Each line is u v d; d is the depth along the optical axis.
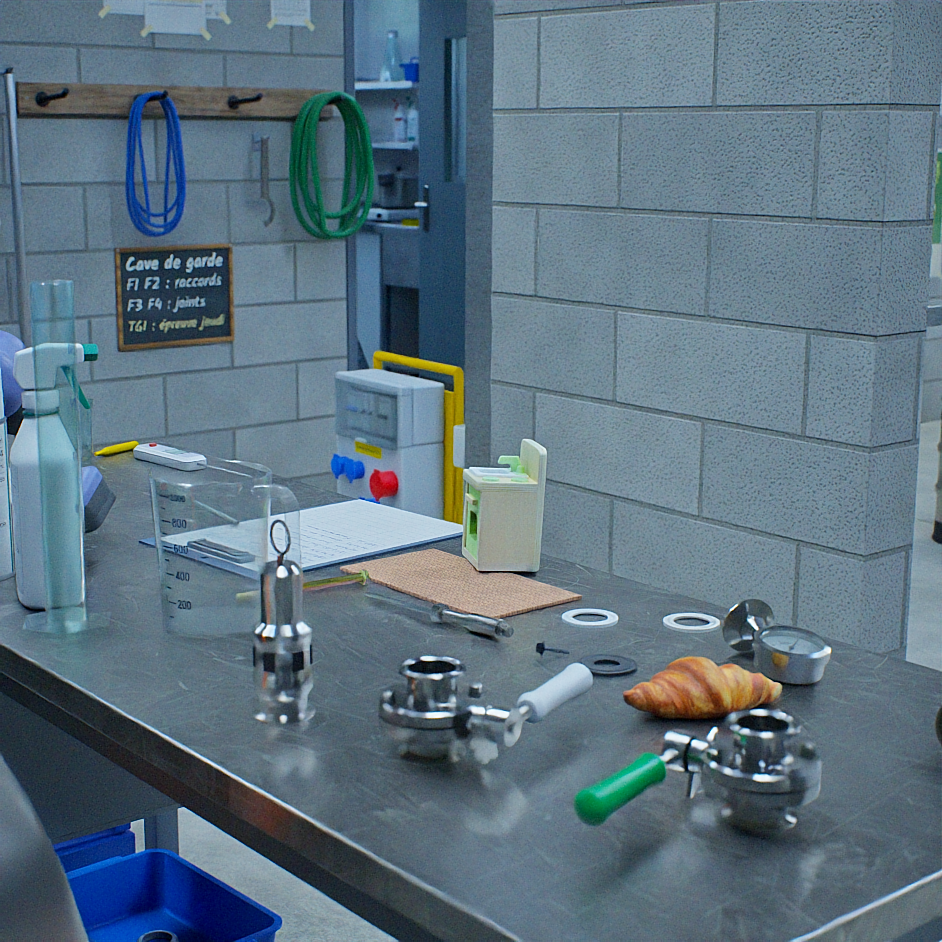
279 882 2.985
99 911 2.390
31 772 1.785
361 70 9.262
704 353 3.174
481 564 1.682
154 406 5.127
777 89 2.954
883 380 2.889
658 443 3.302
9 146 4.627
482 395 3.765
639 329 3.303
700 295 3.163
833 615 3.009
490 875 1.006
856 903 0.972
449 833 1.067
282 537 1.833
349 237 5.492
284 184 5.301
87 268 4.905
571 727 1.259
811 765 1.068
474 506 1.710
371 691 1.338
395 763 1.185
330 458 5.597
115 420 5.047
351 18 5.356
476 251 3.716
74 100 4.771
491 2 3.568
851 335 2.896
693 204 3.147
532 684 1.357
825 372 2.952
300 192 5.345
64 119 4.781
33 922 0.991
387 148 8.801
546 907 0.965
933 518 5.859
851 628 2.980
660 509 3.322
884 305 2.855
